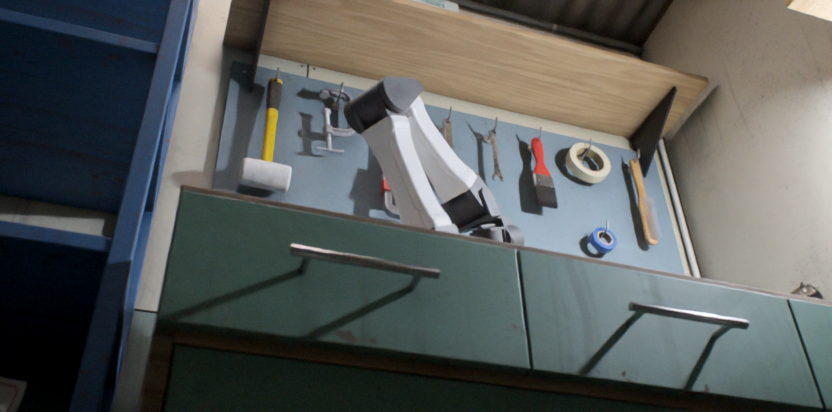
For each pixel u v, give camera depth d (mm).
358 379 878
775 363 1066
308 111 1891
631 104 2143
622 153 2181
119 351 1250
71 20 1649
